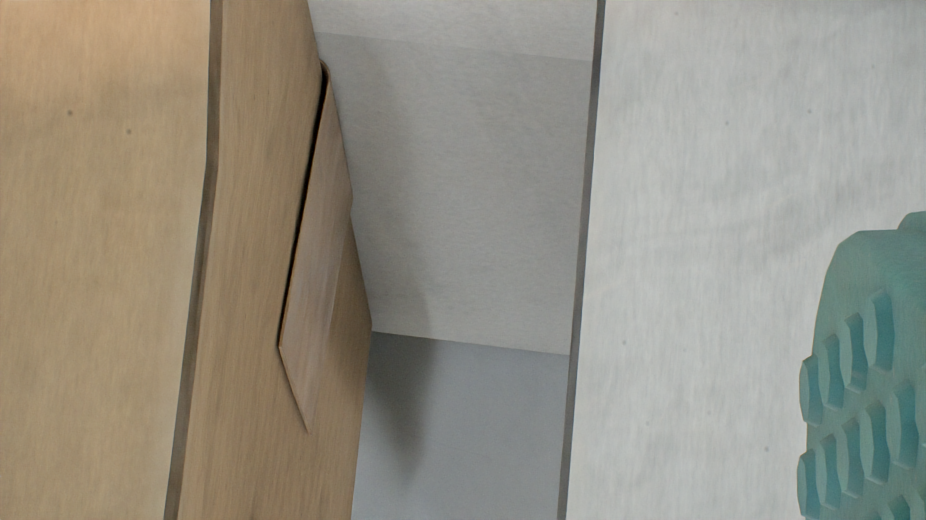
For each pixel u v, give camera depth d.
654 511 0.248
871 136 0.257
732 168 0.259
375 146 0.345
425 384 0.458
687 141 0.261
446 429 0.454
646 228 0.258
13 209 0.230
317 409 0.360
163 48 0.236
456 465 0.452
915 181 0.255
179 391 0.224
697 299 0.255
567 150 0.335
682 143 0.261
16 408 0.223
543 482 0.449
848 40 0.261
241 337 0.264
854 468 0.085
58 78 0.235
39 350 0.225
